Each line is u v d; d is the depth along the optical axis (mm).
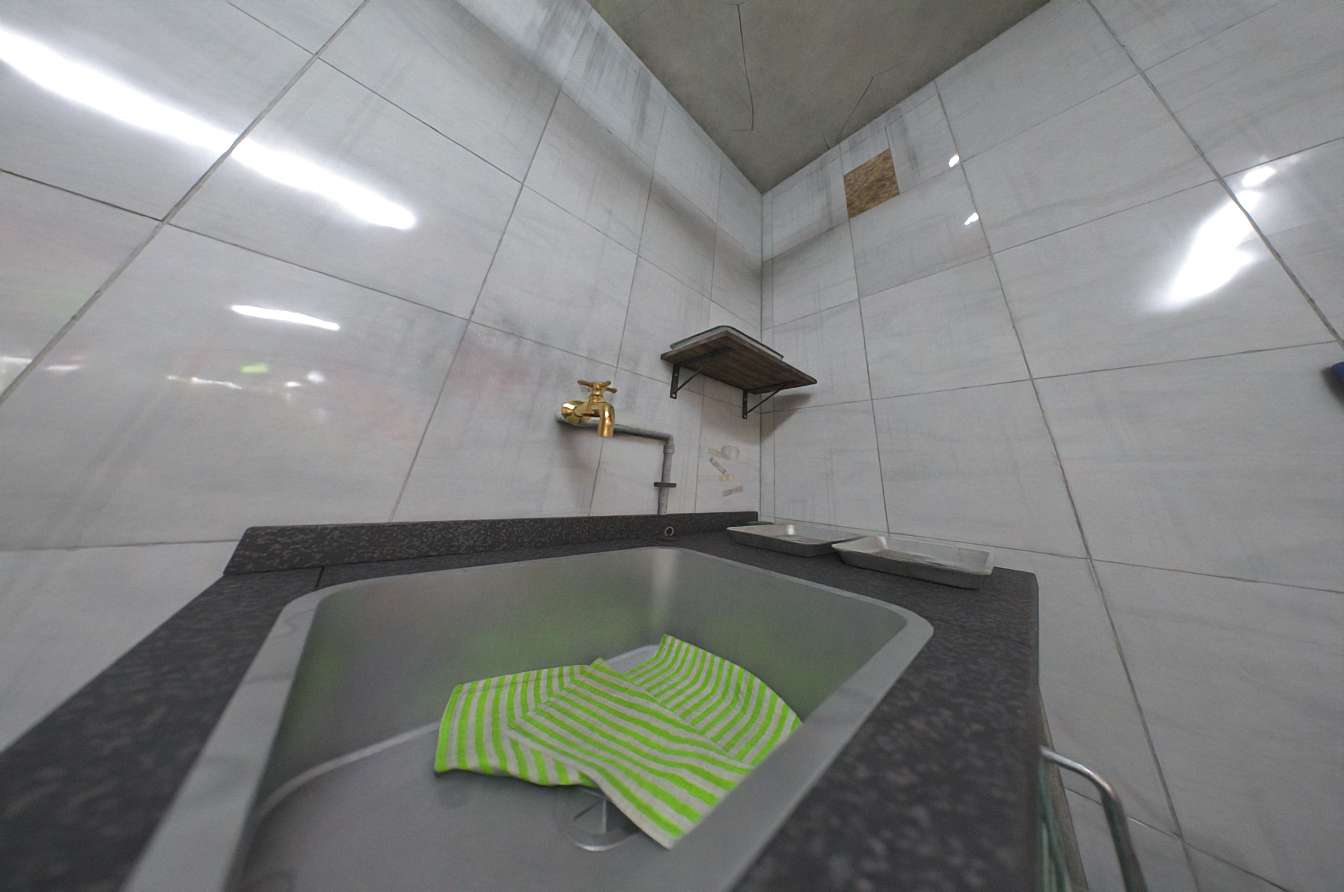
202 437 351
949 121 985
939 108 1022
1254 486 472
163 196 365
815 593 404
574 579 469
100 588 298
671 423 834
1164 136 651
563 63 826
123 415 323
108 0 366
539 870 218
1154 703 474
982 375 735
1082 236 690
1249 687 432
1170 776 450
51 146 325
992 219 820
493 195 630
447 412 508
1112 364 604
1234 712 433
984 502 667
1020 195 793
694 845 109
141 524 318
